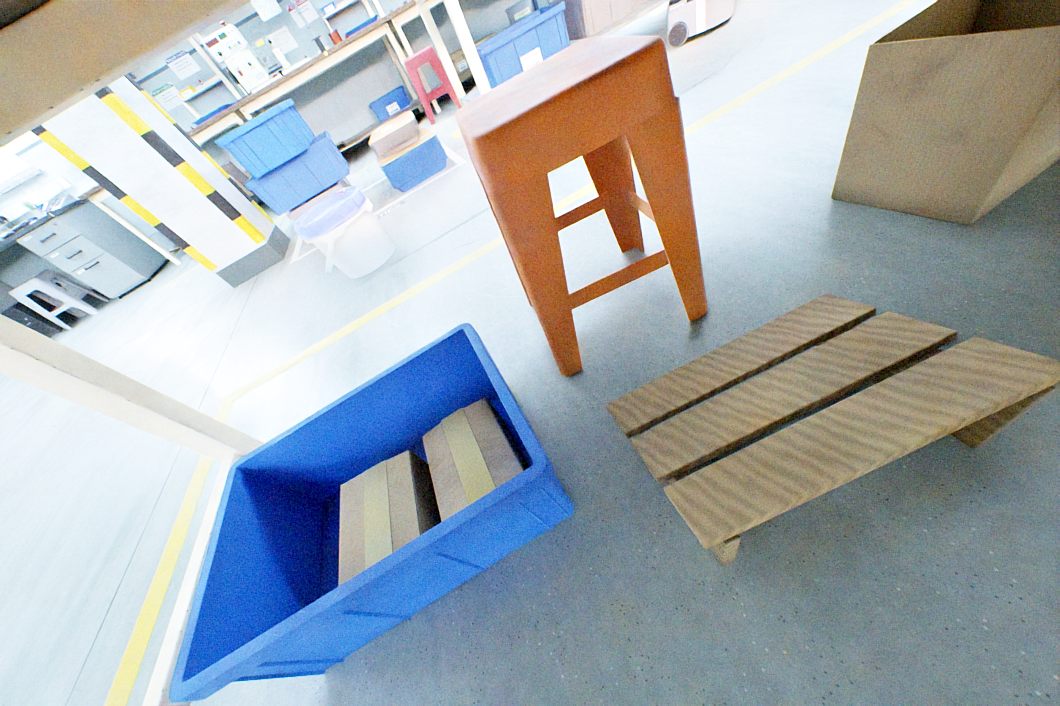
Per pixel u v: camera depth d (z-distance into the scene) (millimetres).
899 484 437
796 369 473
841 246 693
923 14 598
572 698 424
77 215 3141
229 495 592
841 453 368
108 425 1518
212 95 3305
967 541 386
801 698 360
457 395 737
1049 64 460
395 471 630
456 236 1415
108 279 3327
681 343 689
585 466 603
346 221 1337
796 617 398
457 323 1021
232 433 728
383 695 499
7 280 3522
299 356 1260
